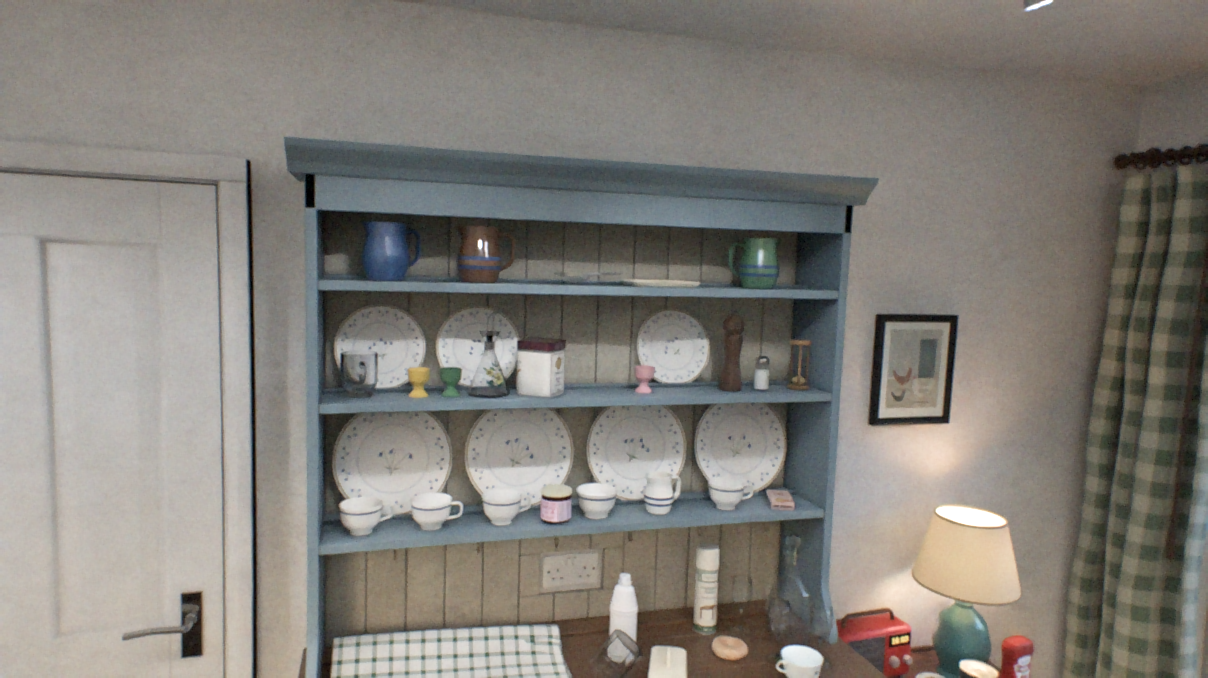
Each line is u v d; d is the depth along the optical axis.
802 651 1.803
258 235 1.716
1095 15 1.719
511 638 1.812
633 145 1.932
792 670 1.733
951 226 2.222
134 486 1.669
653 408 1.996
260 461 1.770
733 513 1.899
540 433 1.918
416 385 1.688
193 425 1.683
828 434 1.932
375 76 1.746
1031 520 2.425
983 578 2.047
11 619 1.632
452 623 1.921
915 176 2.170
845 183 1.808
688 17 1.782
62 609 1.666
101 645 1.684
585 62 1.875
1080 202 2.338
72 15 1.579
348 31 1.721
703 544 1.969
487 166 1.585
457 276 1.828
